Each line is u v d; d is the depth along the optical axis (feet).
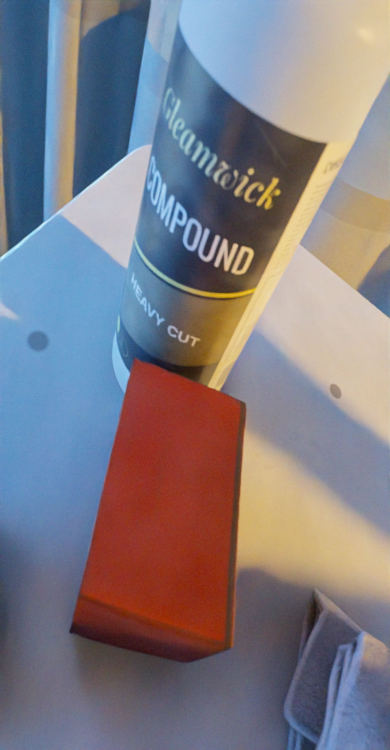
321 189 0.423
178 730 0.509
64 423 0.639
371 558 0.723
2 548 0.533
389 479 0.822
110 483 0.449
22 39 1.887
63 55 1.661
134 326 0.588
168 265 0.485
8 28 1.808
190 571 0.435
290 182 0.391
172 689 0.528
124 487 0.452
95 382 0.690
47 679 0.487
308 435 0.800
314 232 1.611
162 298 0.518
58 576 0.541
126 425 0.487
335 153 0.389
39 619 0.512
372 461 0.827
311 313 0.971
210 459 0.506
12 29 1.824
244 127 0.359
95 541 0.416
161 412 0.512
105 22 1.673
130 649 0.526
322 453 0.792
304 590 0.652
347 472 0.792
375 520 0.763
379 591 0.698
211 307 0.503
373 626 0.665
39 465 0.597
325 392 0.869
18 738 0.454
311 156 0.376
